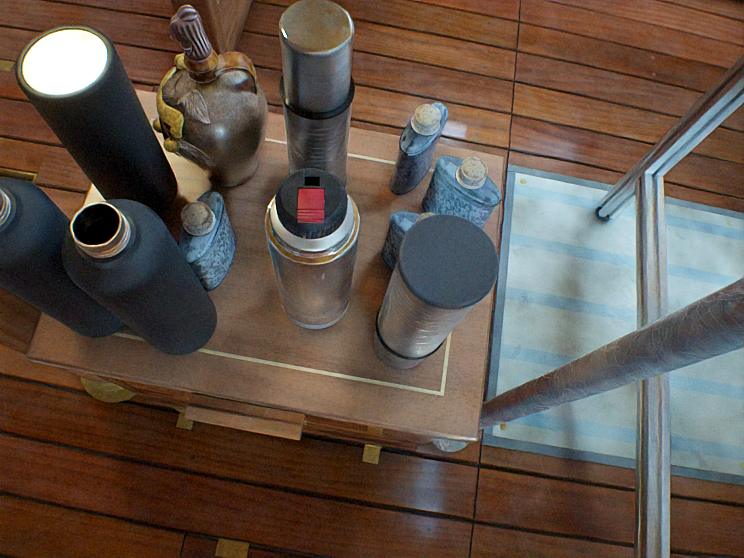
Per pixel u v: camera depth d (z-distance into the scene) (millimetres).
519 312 1183
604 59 1455
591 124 1375
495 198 612
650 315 970
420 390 635
